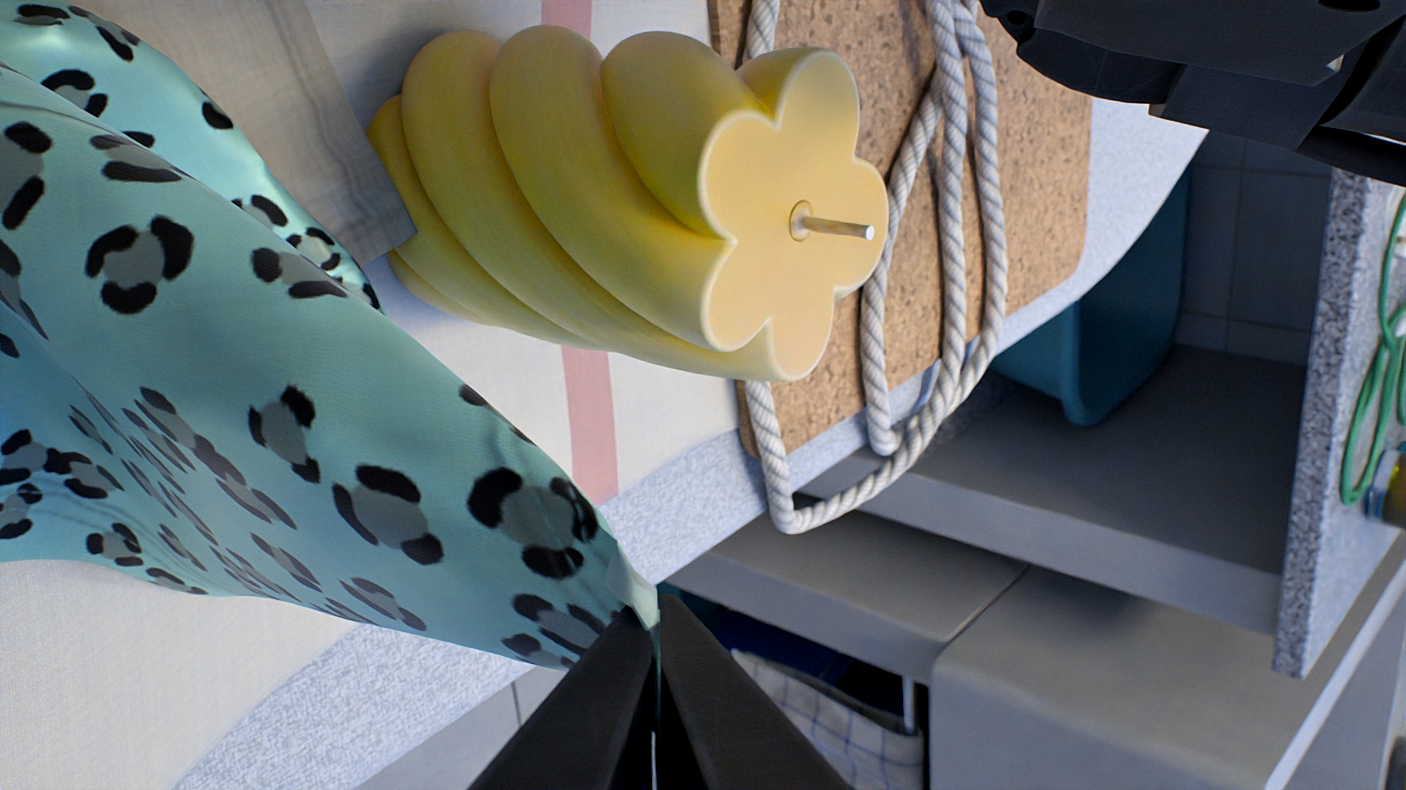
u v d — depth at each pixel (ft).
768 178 0.783
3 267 0.518
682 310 0.769
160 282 0.490
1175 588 4.157
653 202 0.779
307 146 0.887
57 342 0.529
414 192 0.913
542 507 0.425
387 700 1.073
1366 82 0.588
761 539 5.315
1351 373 3.475
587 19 1.082
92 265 0.500
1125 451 4.743
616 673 0.348
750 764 0.300
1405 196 3.478
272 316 0.480
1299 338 5.301
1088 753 4.120
